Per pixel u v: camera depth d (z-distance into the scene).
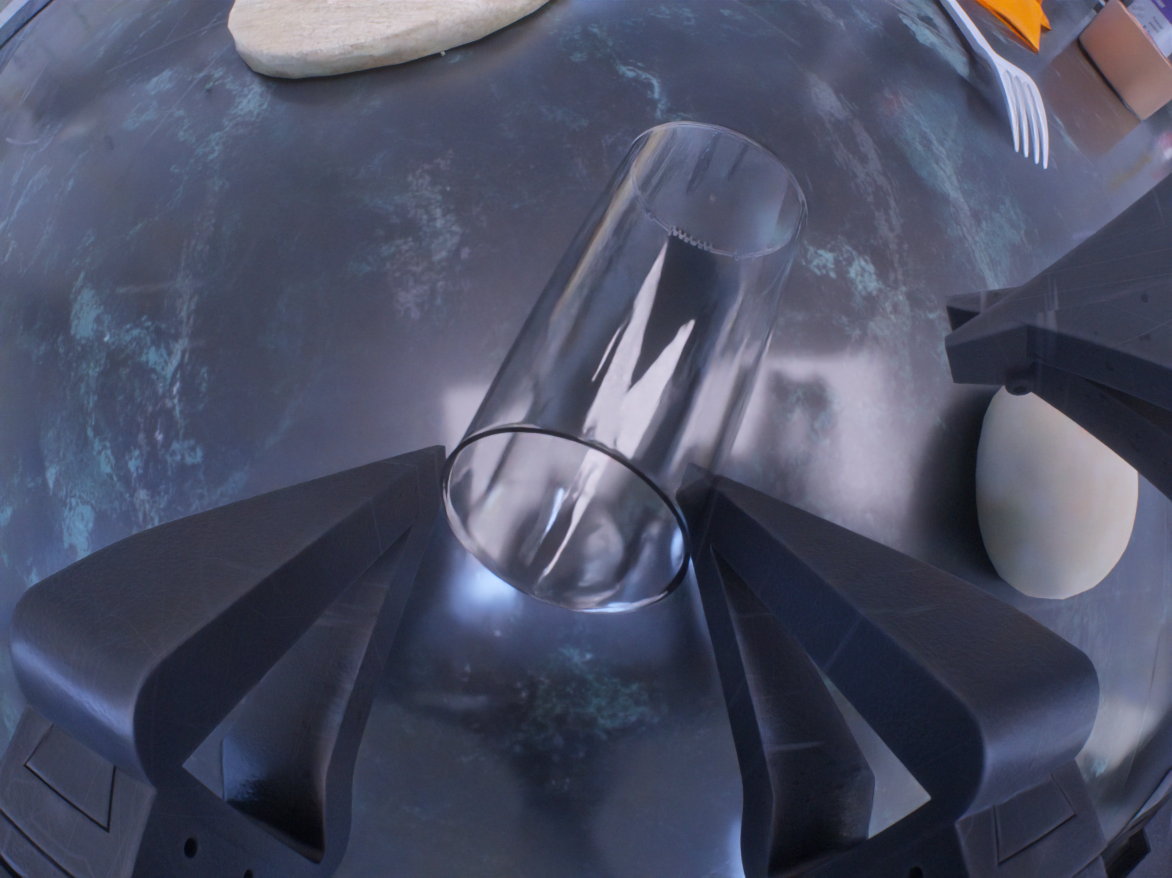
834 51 0.146
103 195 0.114
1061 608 0.114
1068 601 0.115
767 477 0.114
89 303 0.107
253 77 0.126
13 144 0.116
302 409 0.108
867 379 0.120
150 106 0.122
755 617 0.074
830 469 0.115
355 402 0.110
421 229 0.118
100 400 0.103
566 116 0.128
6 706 0.075
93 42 0.132
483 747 0.098
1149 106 0.187
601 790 0.098
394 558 0.076
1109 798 0.099
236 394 0.107
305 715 0.055
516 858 0.093
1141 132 0.205
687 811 0.098
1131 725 0.107
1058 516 0.084
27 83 0.126
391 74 0.128
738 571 0.073
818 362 0.120
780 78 0.139
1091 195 0.156
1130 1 0.431
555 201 0.122
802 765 0.056
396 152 0.122
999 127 0.152
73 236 0.111
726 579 0.079
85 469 0.099
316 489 0.063
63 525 0.095
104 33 0.133
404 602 0.079
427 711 0.099
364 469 0.074
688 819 0.098
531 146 0.125
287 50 0.111
